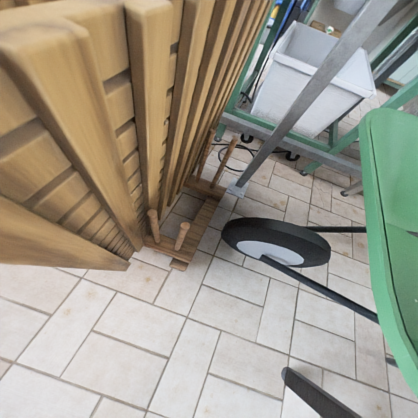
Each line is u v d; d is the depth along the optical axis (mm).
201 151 615
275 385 552
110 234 252
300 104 475
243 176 813
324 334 653
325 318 682
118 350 516
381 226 206
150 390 490
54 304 536
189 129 301
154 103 138
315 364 603
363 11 313
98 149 108
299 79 689
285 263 614
